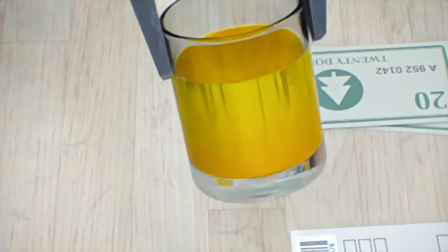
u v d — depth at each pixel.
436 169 0.721
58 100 0.756
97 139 0.737
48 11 0.804
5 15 0.802
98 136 0.738
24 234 0.694
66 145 0.734
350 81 0.762
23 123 0.745
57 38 0.789
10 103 0.755
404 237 0.691
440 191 0.711
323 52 0.777
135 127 0.742
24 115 0.749
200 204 0.706
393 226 0.695
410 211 0.702
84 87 0.763
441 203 0.706
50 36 0.790
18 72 0.771
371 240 0.690
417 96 0.754
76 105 0.753
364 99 0.753
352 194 0.710
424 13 0.800
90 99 0.756
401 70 0.767
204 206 0.706
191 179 0.718
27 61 0.776
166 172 0.721
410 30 0.791
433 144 0.733
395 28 0.792
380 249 0.686
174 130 0.741
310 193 0.711
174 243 0.690
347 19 0.797
